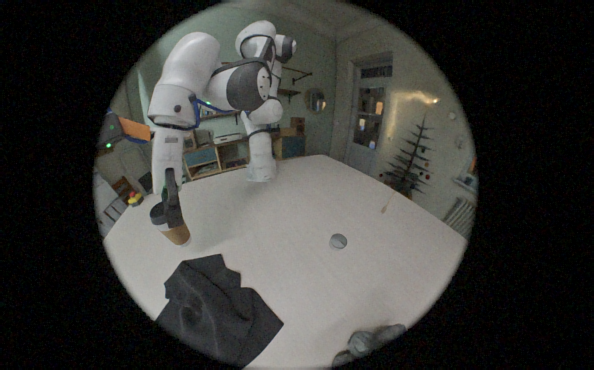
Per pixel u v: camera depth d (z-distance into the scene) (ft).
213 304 0.332
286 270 0.688
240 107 0.559
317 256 0.783
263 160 1.655
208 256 0.679
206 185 1.690
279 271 0.680
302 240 0.929
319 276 0.632
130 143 1.971
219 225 1.022
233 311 0.346
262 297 0.499
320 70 4.835
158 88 0.205
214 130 4.454
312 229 1.033
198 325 0.225
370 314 0.306
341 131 7.008
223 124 4.529
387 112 4.040
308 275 0.647
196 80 0.317
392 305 0.296
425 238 0.641
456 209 1.333
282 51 0.816
